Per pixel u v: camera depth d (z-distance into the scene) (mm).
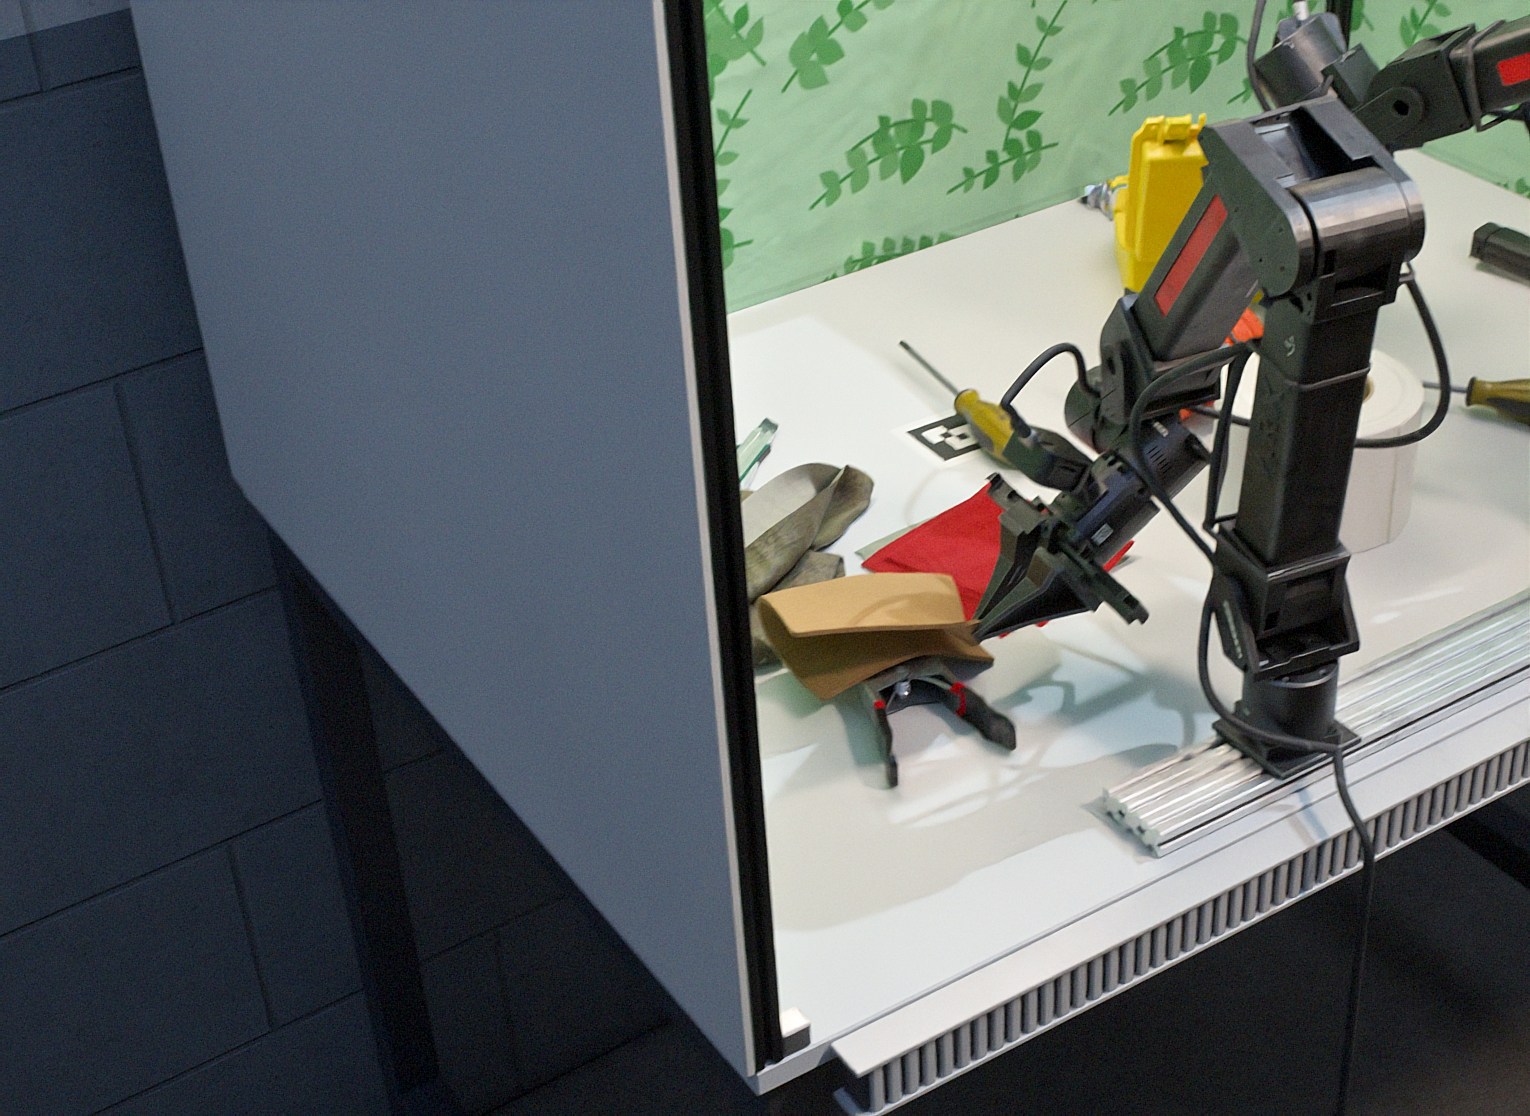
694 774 1240
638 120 1027
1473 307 2064
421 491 1493
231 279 1725
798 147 2095
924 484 1866
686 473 1113
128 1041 2231
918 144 2167
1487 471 1833
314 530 1763
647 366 1111
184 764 2125
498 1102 2561
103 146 1823
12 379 1866
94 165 1826
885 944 1418
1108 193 2123
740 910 1264
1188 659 1646
